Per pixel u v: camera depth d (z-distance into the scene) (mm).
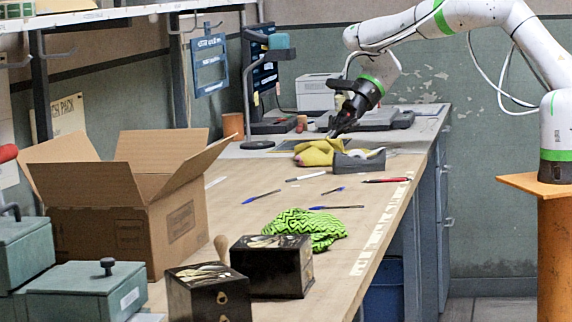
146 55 2975
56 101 2370
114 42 2734
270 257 1697
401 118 3590
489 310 4218
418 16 2837
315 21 4345
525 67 4176
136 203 1816
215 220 2332
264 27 3730
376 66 3062
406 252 3038
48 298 1405
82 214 1859
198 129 2168
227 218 2345
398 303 3271
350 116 3019
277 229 2110
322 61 4373
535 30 2810
